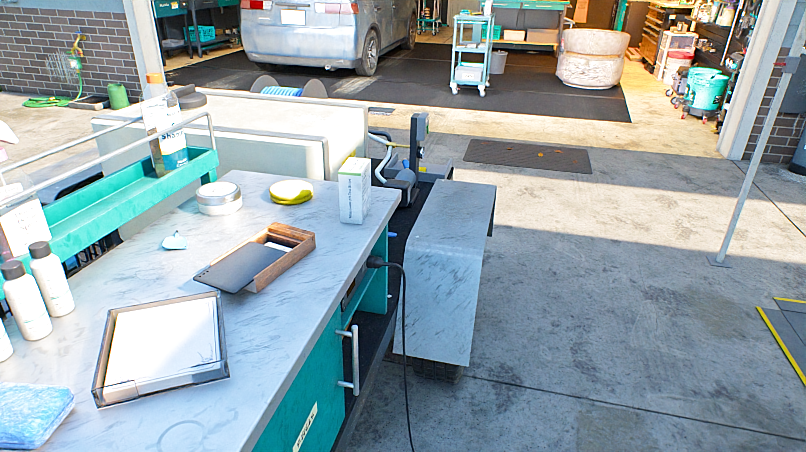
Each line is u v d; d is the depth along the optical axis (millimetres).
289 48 6348
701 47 6369
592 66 6275
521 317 2277
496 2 8445
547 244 2875
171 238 1014
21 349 736
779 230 3093
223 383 685
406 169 2151
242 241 1028
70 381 683
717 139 4705
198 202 1125
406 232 1874
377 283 1393
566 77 6530
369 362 1267
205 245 1010
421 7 12282
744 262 2747
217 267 887
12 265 710
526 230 3021
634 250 2836
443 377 1714
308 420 873
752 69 3952
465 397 1851
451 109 5461
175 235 1023
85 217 1028
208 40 8115
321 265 954
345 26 6142
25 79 5578
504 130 4817
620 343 2135
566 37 6419
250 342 759
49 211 983
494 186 1902
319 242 1031
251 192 1243
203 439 605
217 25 9112
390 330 1472
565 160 4100
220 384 683
